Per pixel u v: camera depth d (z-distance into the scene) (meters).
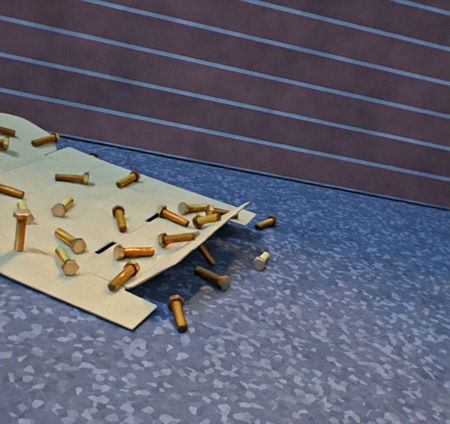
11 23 1.233
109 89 1.299
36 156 1.006
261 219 1.084
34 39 1.248
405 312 0.829
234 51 1.304
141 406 0.510
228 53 1.304
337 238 1.078
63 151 1.057
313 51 1.324
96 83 1.291
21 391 0.494
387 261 1.019
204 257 0.818
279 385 0.588
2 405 0.473
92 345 0.581
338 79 1.351
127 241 0.800
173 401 0.527
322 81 1.348
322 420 0.549
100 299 0.657
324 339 0.700
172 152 1.360
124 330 0.620
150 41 1.276
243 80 1.326
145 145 1.348
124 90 1.303
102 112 1.313
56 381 0.517
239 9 1.277
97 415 0.487
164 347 0.606
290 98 1.352
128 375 0.548
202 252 0.817
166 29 1.272
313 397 0.581
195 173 1.288
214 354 0.615
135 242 0.801
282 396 0.571
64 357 0.552
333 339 0.705
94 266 0.721
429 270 1.023
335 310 0.783
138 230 0.838
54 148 1.052
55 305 0.637
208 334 0.651
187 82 1.313
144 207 0.916
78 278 0.689
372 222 1.233
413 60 1.357
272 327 0.699
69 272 0.688
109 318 0.627
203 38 1.287
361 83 1.360
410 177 1.449
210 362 0.599
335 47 1.327
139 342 0.605
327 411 0.564
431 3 1.320
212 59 1.304
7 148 0.969
